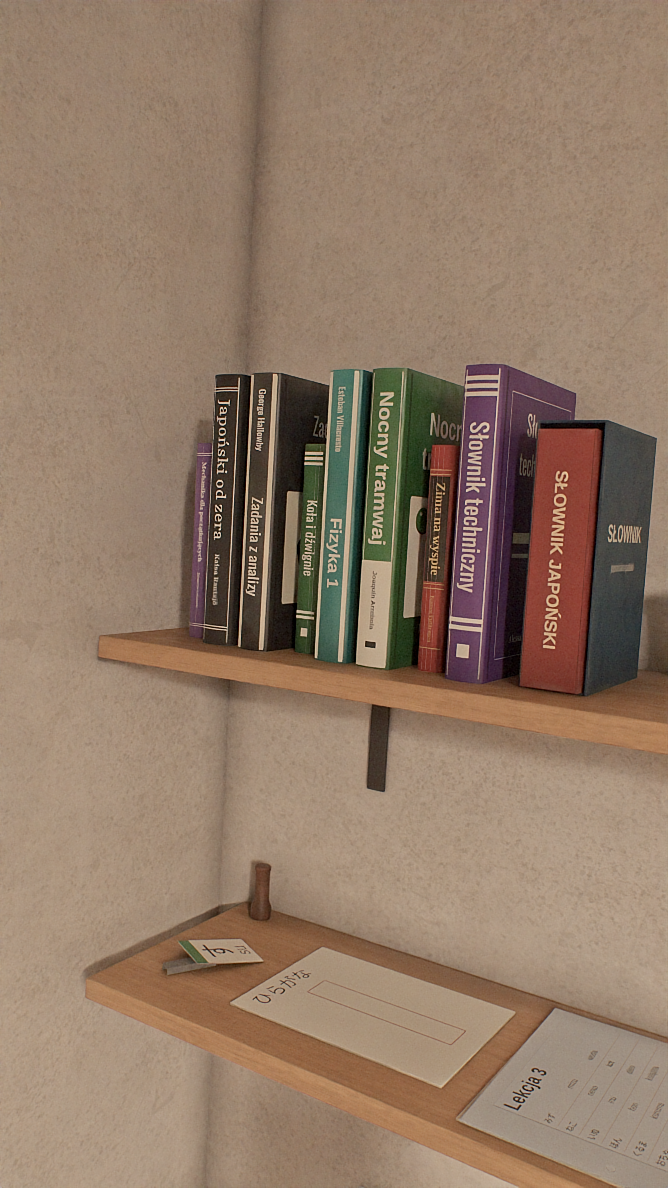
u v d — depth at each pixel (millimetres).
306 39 1037
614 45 865
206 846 1116
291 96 1050
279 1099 1109
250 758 1113
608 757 892
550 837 924
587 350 888
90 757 953
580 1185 666
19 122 819
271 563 840
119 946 1011
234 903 1134
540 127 904
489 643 742
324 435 889
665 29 842
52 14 837
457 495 743
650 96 850
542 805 927
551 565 709
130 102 919
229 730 1128
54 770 916
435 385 803
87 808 956
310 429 870
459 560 740
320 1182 1083
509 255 925
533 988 939
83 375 902
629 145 862
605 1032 865
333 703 1050
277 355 1073
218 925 1051
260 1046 817
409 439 774
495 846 955
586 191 883
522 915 943
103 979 916
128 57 912
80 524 915
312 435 873
